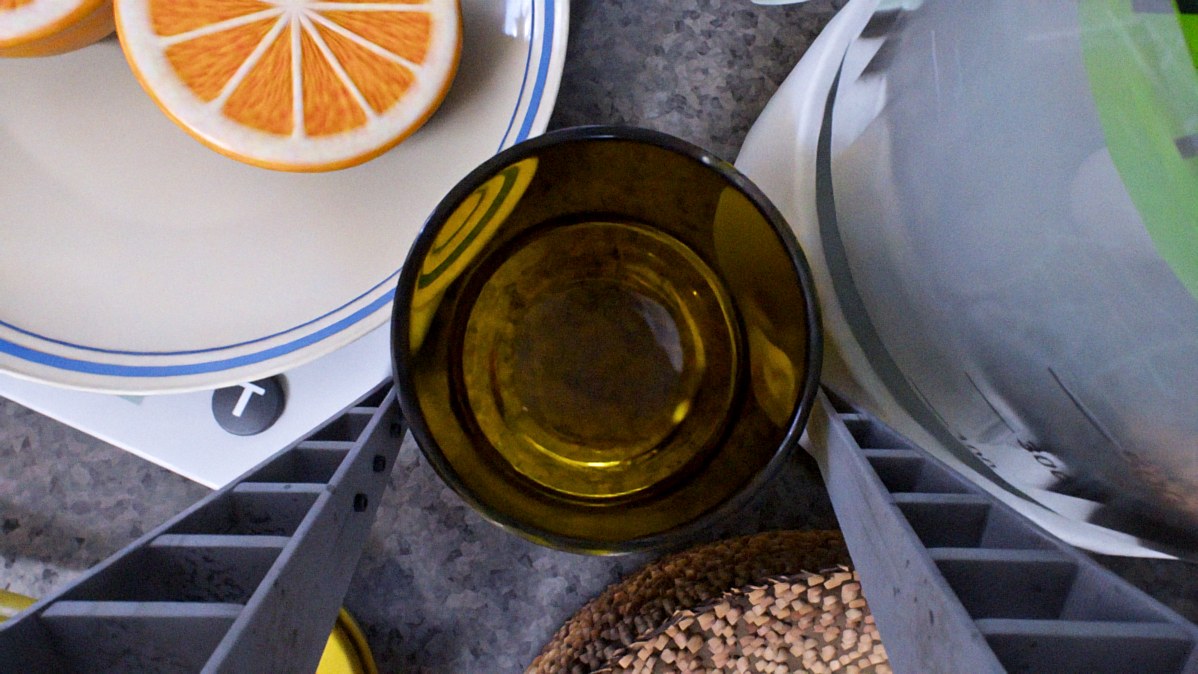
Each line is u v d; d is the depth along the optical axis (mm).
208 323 177
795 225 146
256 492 104
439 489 203
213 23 156
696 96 222
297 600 91
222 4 157
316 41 161
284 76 159
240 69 157
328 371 189
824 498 206
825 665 142
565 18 183
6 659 79
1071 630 79
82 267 181
